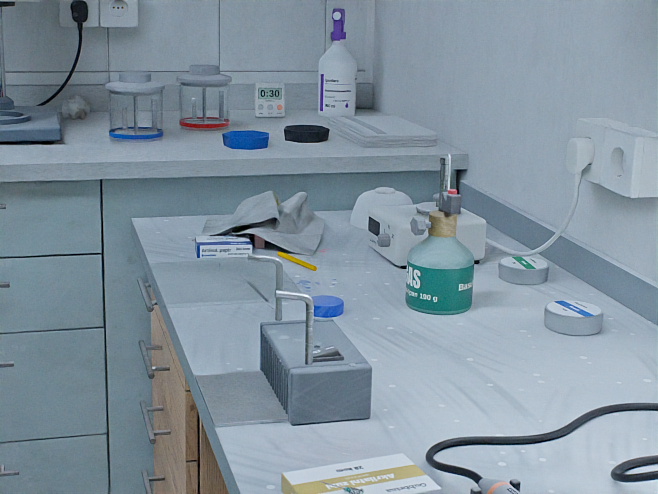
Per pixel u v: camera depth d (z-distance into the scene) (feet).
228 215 6.581
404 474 3.243
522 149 6.167
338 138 7.353
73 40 8.122
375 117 7.686
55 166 6.284
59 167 6.291
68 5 7.932
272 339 3.949
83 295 6.612
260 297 5.050
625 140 4.826
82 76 8.202
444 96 7.287
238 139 6.840
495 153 6.527
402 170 6.830
